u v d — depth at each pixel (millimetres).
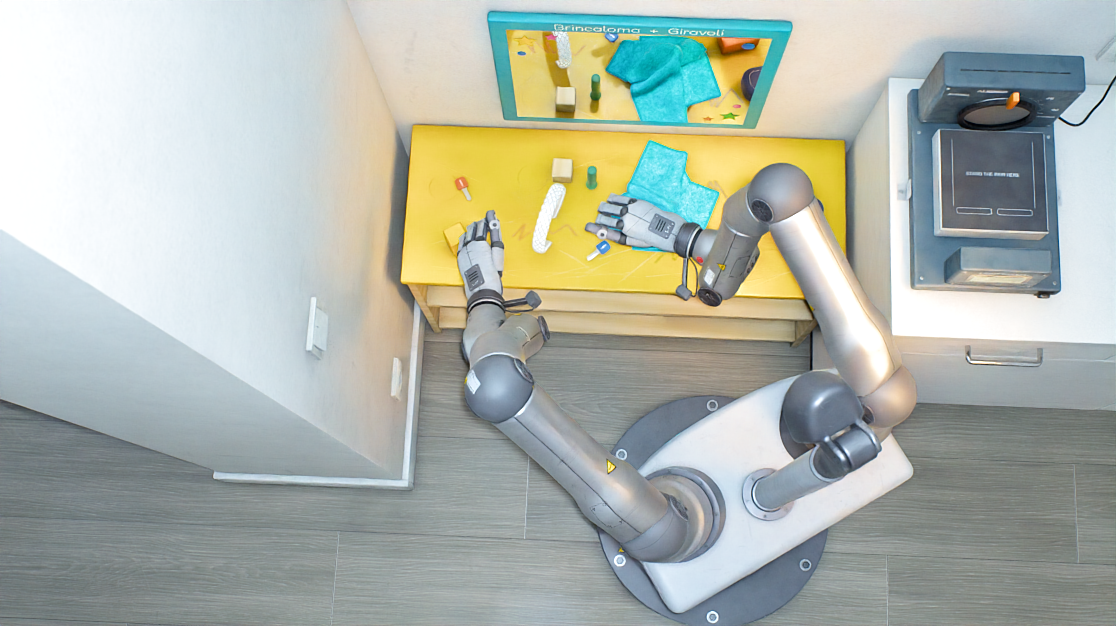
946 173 2082
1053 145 2137
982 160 2087
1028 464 2904
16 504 2917
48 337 1280
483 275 2072
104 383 1575
